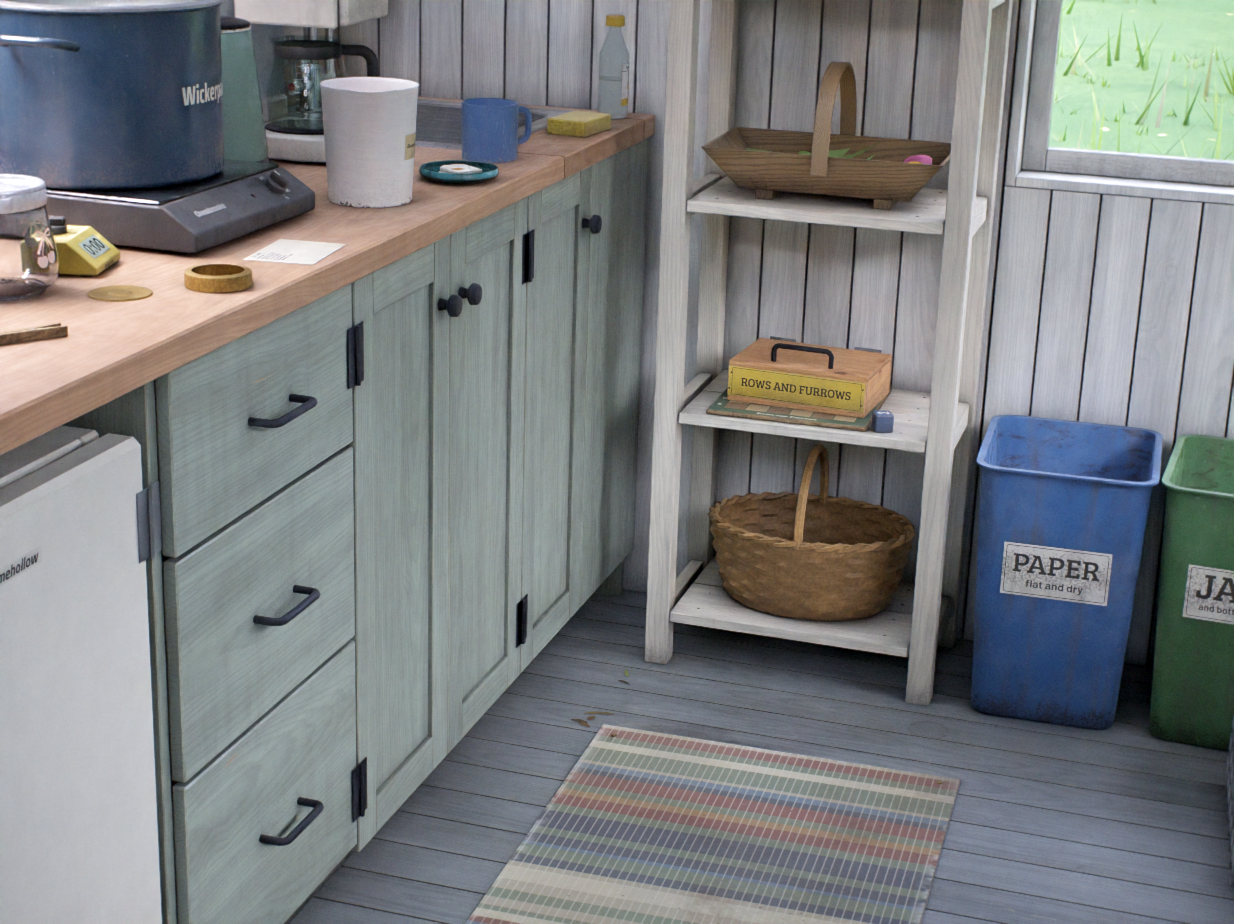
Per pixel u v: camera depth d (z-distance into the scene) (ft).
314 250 7.855
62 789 6.408
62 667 6.319
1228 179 10.981
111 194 7.772
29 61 7.667
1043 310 11.281
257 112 9.081
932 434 10.629
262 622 7.462
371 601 8.525
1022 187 11.126
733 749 10.468
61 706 6.341
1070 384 11.354
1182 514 10.314
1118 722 10.957
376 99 8.518
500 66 11.858
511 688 11.144
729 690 11.204
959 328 10.420
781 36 11.294
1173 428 11.246
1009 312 11.344
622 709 10.928
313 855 8.275
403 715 9.104
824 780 10.164
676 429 11.083
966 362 11.335
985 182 11.013
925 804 9.950
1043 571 10.623
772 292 11.740
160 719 7.008
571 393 10.888
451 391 9.118
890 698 11.166
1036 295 11.269
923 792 10.071
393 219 8.488
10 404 5.795
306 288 7.471
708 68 11.475
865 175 10.478
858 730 10.766
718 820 9.730
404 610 8.959
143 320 6.755
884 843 9.562
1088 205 11.039
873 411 10.842
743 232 11.690
